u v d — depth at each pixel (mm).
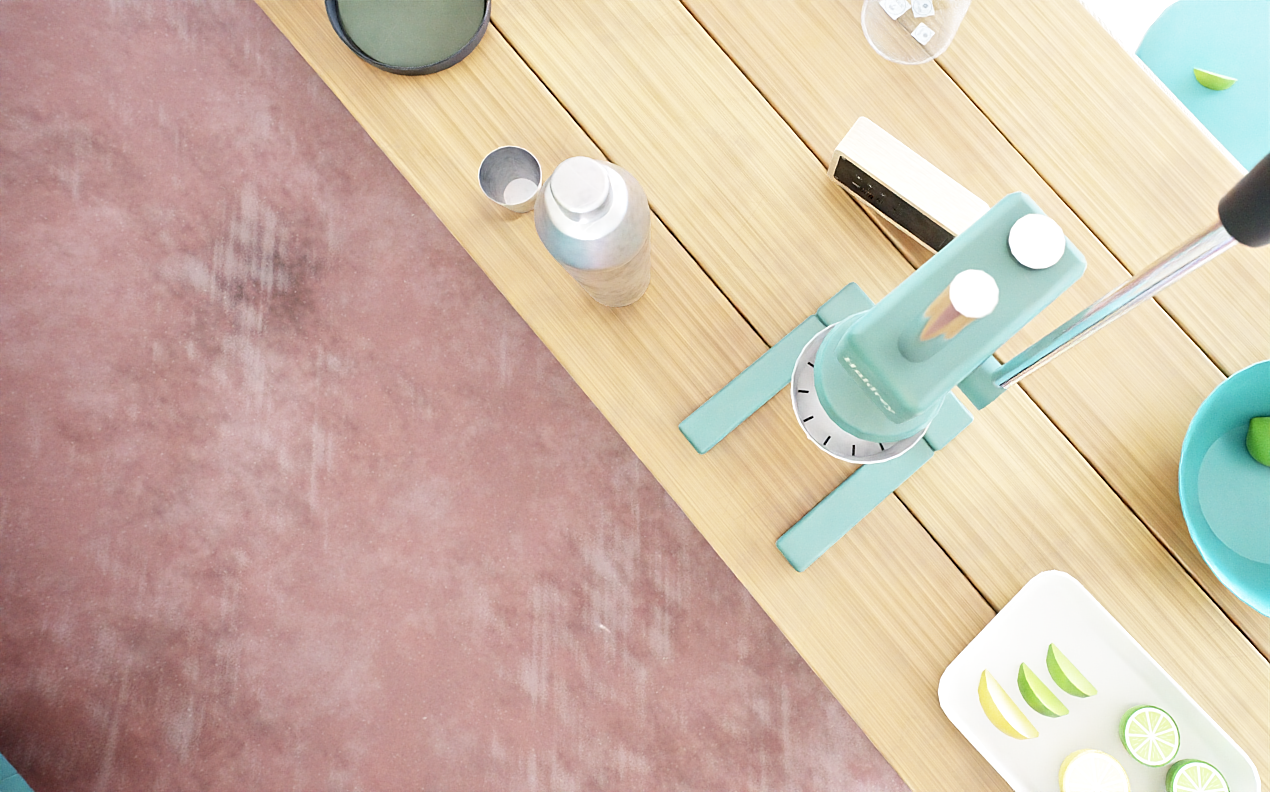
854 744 1681
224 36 1842
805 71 915
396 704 1644
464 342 1765
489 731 1646
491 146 881
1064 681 809
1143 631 839
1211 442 866
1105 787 773
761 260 878
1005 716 795
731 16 921
